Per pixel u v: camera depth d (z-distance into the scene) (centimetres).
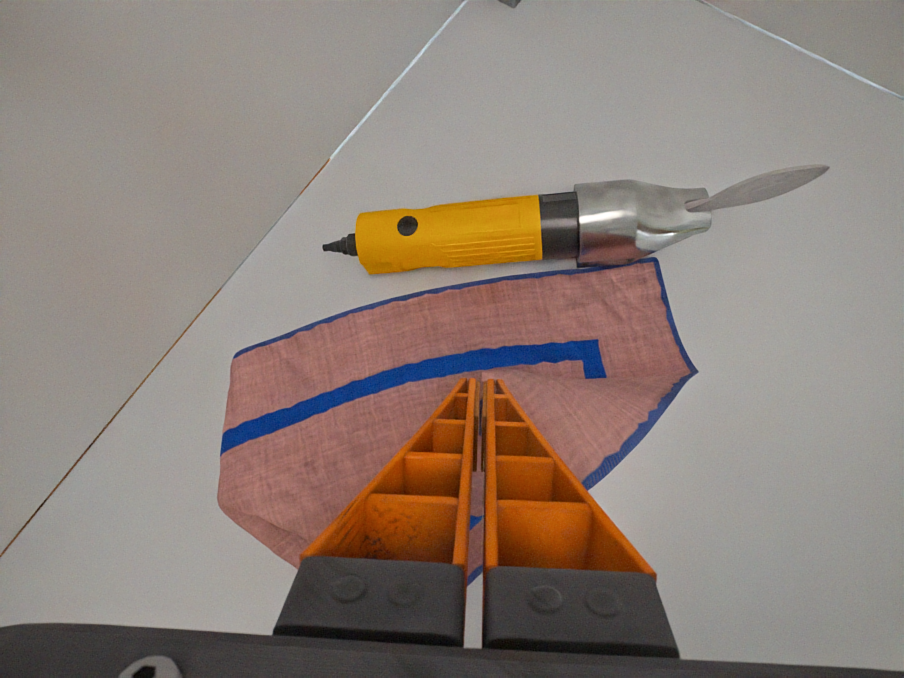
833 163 37.8
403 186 40.6
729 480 33.5
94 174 27.0
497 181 39.9
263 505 33.3
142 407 38.3
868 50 37.4
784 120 39.0
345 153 41.7
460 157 40.7
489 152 40.6
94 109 25.2
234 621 34.2
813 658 30.7
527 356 36.2
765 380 34.7
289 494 33.9
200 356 38.8
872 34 36.4
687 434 34.4
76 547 36.3
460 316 37.2
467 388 15.3
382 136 41.8
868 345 34.6
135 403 38.4
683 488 33.6
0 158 23.1
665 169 38.9
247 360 37.8
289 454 35.4
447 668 5.8
